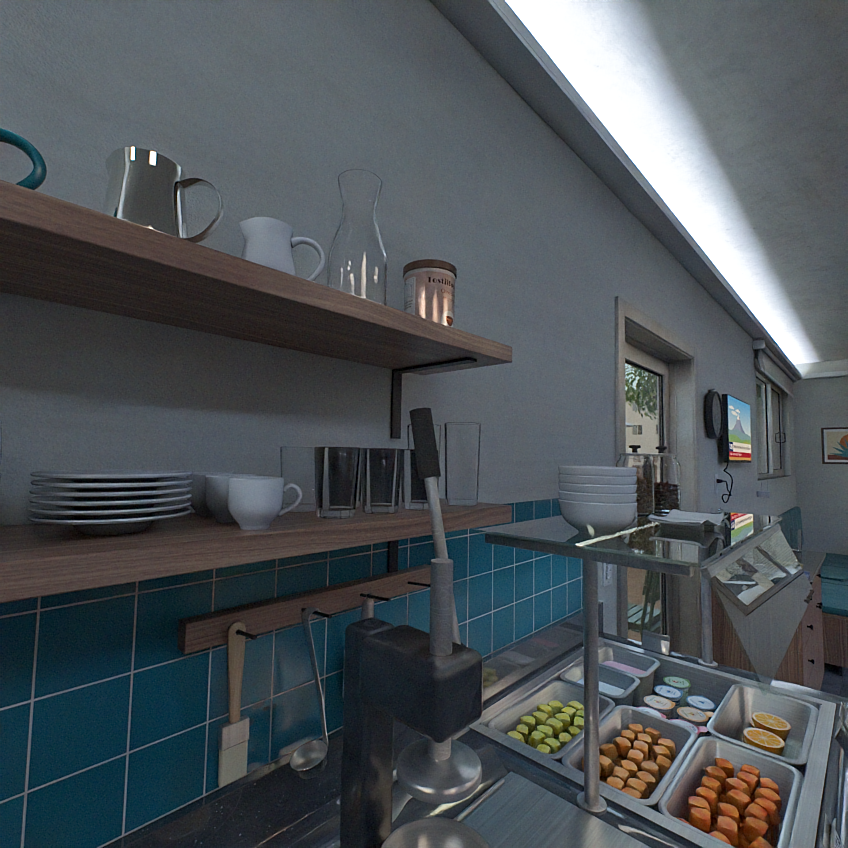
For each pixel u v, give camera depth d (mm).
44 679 546
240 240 736
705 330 2839
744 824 835
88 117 596
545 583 1376
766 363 4218
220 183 716
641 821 767
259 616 708
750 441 3442
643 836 737
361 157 920
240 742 647
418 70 1048
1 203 359
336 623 842
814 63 1475
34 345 550
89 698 577
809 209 2323
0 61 537
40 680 544
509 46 1197
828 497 5669
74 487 438
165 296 533
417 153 1037
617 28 1367
